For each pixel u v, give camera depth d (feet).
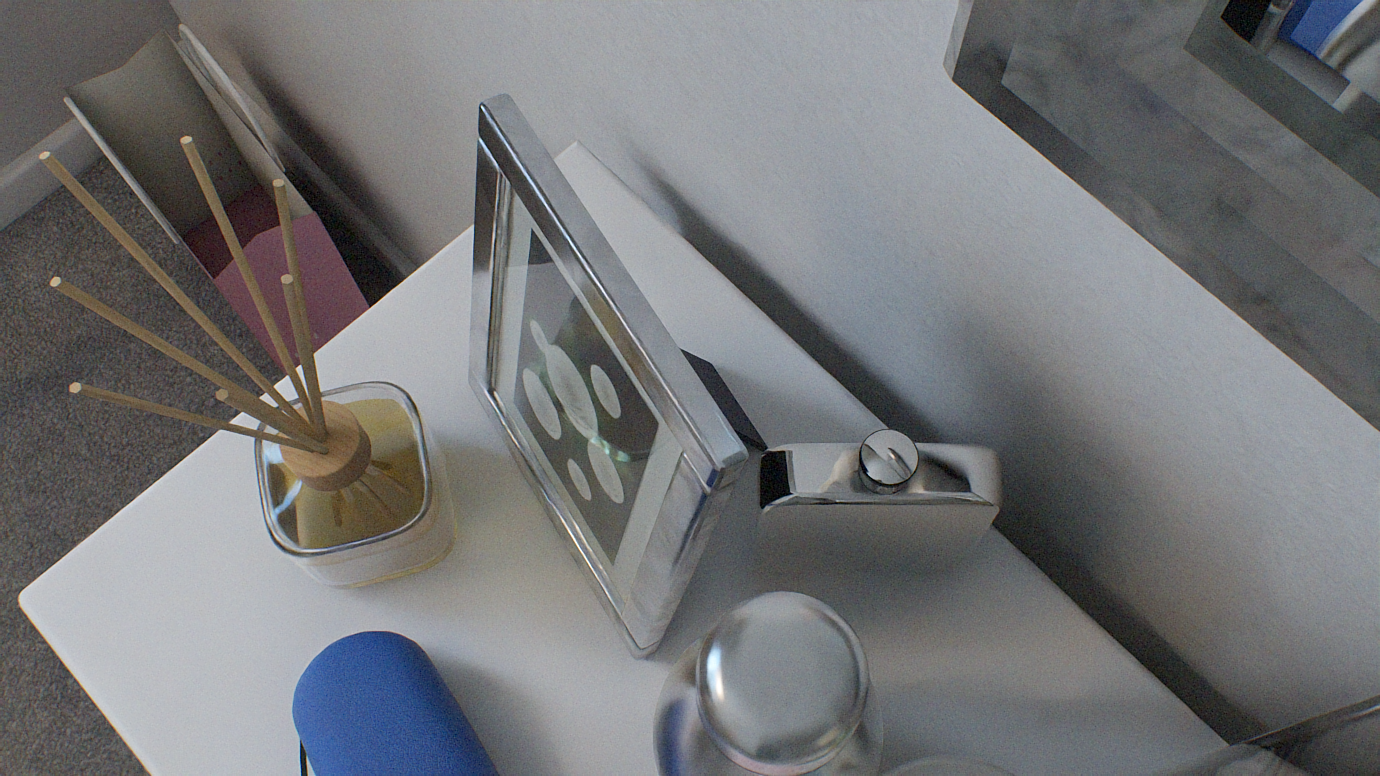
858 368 2.171
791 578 1.933
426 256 4.524
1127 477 1.711
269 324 1.503
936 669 1.884
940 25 1.350
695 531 1.457
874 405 2.231
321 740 1.738
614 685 1.882
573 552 1.916
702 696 1.035
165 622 1.924
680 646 1.900
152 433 4.825
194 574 1.948
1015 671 1.881
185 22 5.050
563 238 1.416
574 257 1.411
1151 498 1.700
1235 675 1.870
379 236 4.869
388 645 1.796
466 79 2.747
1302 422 1.340
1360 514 1.372
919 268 1.757
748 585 1.931
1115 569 1.936
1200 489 1.589
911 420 2.149
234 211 5.135
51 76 4.858
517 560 1.949
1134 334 1.467
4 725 4.460
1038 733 1.850
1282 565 1.564
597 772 1.840
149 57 4.299
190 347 4.944
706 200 2.178
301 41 3.711
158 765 1.852
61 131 5.049
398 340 2.077
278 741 1.861
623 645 1.902
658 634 1.801
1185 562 1.750
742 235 2.162
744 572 1.937
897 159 1.604
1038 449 1.858
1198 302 1.336
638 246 2.130
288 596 1.935
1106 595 2.028
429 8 2.610
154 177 4.741
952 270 1.690
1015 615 1.909
